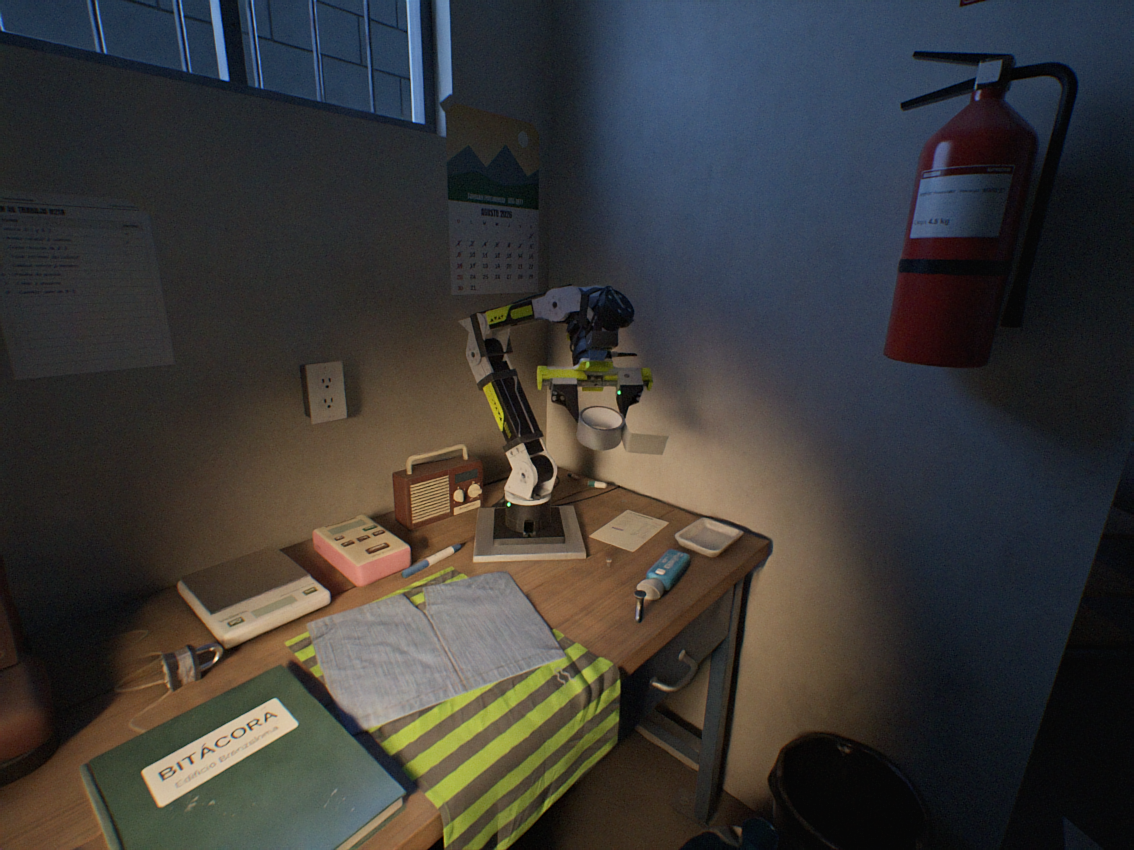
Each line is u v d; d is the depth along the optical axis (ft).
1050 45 2.589
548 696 2.433
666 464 4.499
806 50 3.262
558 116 4.546
